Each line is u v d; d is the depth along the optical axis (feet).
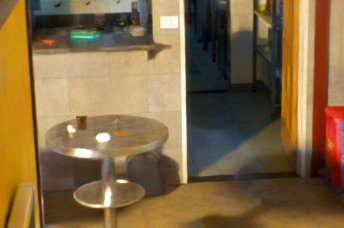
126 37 21.639
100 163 21.886
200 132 26.693
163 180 21.163
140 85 21.435
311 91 21.914
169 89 21.534
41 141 21.575
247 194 21.380
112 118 16.459
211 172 23.036
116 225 16.076
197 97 30.981
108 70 21.251
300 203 20.720
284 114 25.234
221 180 22.409
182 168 22.148
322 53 21.565
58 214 20.340
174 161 22.066
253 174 22.814
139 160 20.896
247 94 31.266
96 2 30.247
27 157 5.081
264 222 19.622
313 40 21.554
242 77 31.515
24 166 4.869
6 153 4.015
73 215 20.261
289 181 22.234
